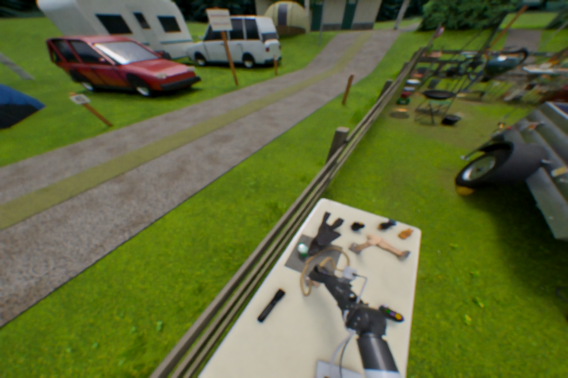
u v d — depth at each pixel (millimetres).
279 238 977
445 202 1756
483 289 1178
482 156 1763
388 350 267
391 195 1843
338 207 919
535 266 1282
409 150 2490
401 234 778
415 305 1119
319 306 596
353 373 472
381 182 1997
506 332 1013
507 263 1298
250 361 501
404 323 558
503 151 1539
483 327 1026
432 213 1657
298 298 615
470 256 1346
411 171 2115
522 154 1366
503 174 1424
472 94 4333
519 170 1374
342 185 1973
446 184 1951
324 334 542
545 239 1438
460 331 1021
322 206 926
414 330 1028
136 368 915
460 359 934
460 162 2252
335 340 531
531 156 1348
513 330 1019
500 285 1194
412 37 7204
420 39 7029
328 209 910
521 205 1707
